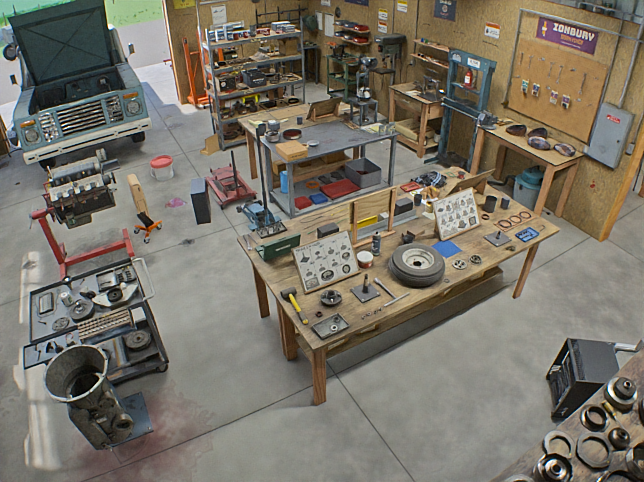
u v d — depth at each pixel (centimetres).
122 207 544.4
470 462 272.6
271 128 510.7
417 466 273.1
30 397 311.5
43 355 245.2
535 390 315.3
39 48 566.4
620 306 381.1
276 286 296.2
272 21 855.3
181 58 805.9
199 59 825.4
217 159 645.6
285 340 331.8
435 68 616.4
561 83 441.5
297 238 315.2
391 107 654.0
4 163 682.9
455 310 389.0
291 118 542.6
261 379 334.4
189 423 301.9
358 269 305.4
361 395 321.1
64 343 253.9
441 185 396.6
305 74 962.8
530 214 357.5
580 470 176.2
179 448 285.2
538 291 404.1
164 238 487.3
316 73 916.2
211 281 427.7
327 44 822.1
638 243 459.7
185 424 301.2
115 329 264.7
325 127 516.1
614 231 480.0
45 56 586.2
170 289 418.8
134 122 605.8
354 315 273.3
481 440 285.4
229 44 579.2
